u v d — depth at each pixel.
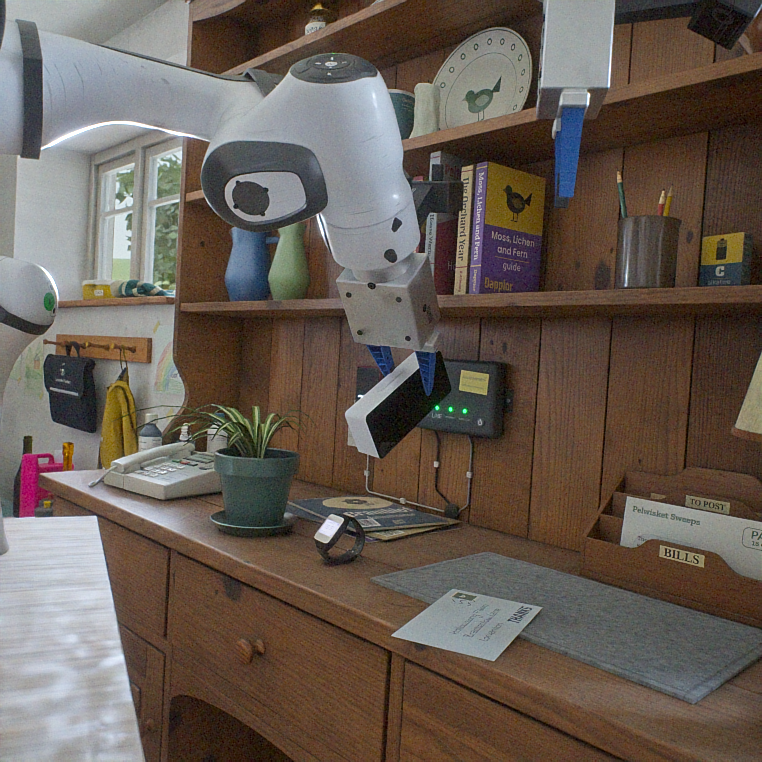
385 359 0.811
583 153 1.158
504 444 1.263
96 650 0.672
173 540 1.141
